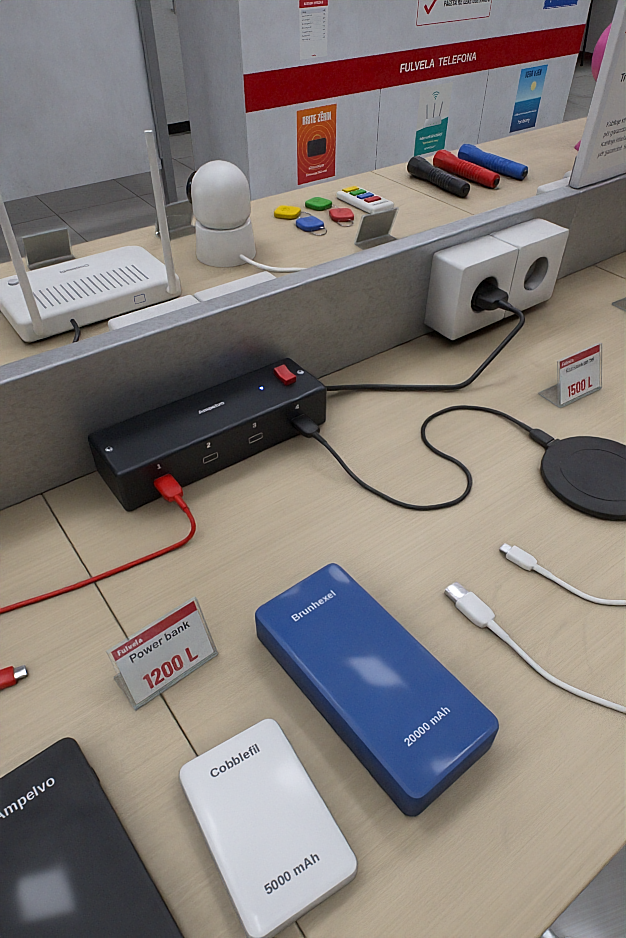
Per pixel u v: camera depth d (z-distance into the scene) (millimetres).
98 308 716
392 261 620
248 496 527
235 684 403
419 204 1005
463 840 338
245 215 814
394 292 646
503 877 326
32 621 437
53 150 2905
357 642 395
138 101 3004
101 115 2943
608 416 607
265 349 585
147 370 521
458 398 628
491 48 3533
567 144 1239
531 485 537
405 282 647
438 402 623
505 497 527
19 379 461
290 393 561
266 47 2800
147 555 476
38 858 317
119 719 386
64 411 497
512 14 3492
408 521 507
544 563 476
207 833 329
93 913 300
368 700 367
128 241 898
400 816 347
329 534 496
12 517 508
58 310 693
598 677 408
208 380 565
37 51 2666
